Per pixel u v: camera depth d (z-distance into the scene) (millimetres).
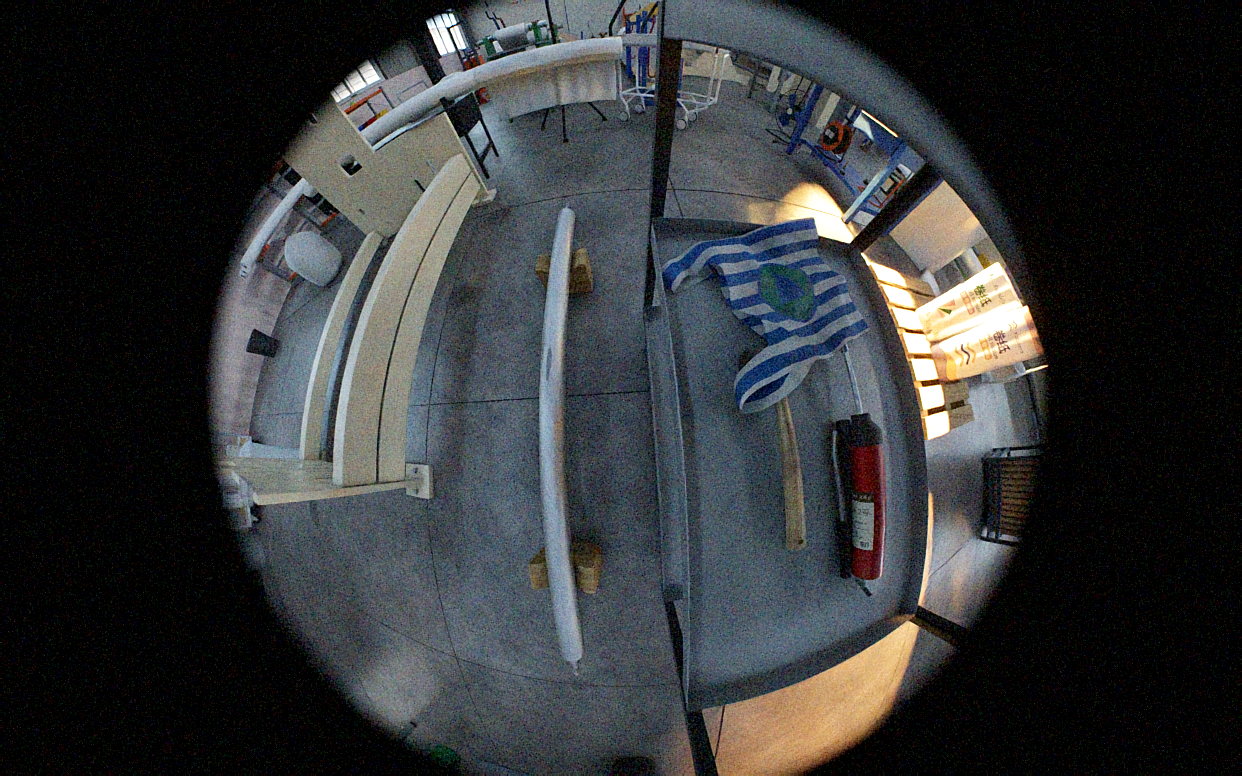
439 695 452
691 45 612
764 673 203
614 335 855
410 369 715
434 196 697
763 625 231
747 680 202
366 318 509
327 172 450
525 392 814
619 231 987
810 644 210
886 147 500
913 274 957
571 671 551
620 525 702
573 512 715
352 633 491
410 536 682
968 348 451
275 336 1097
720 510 280
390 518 697
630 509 714
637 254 947
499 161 1289
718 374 323
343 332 958
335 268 1087
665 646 580
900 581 215
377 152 542
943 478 636
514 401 807
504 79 627
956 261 862
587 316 877
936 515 594
